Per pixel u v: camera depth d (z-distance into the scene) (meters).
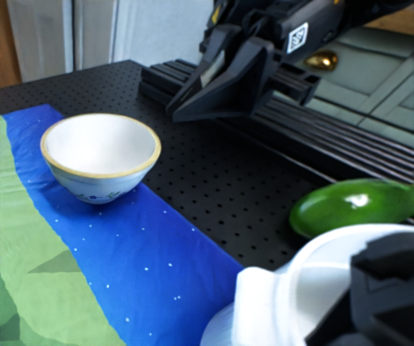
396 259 0.068
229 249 0.249
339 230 0.120
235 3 0.299
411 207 0.198
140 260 0.241
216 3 0.328
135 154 0.285
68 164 0.299
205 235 0.259
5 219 0.277
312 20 0.182
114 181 0.216
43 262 0.241
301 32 0.186
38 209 0.286
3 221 0.275
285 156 0.319
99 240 0.257
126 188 0.239
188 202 0.291
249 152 0.353
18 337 0.198
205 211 0.285
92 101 0.461
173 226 0.267
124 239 0.257
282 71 0.193
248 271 0.122
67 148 0.294
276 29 0.184
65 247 0.252
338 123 0.321
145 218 0.275
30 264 0.240
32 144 0.371
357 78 0.628
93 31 0.813
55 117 0.422
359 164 0.266
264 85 0.200
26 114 0.431
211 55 0.219
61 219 0.276
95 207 0.287
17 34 1.283
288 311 0.096
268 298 0.111
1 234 0.264
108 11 0.718
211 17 0.340
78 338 0.196
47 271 0.235
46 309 0.212
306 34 0.187
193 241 0.255
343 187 0.207
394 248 0.069
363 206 0.195
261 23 0.190
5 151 0.361
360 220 0.198
